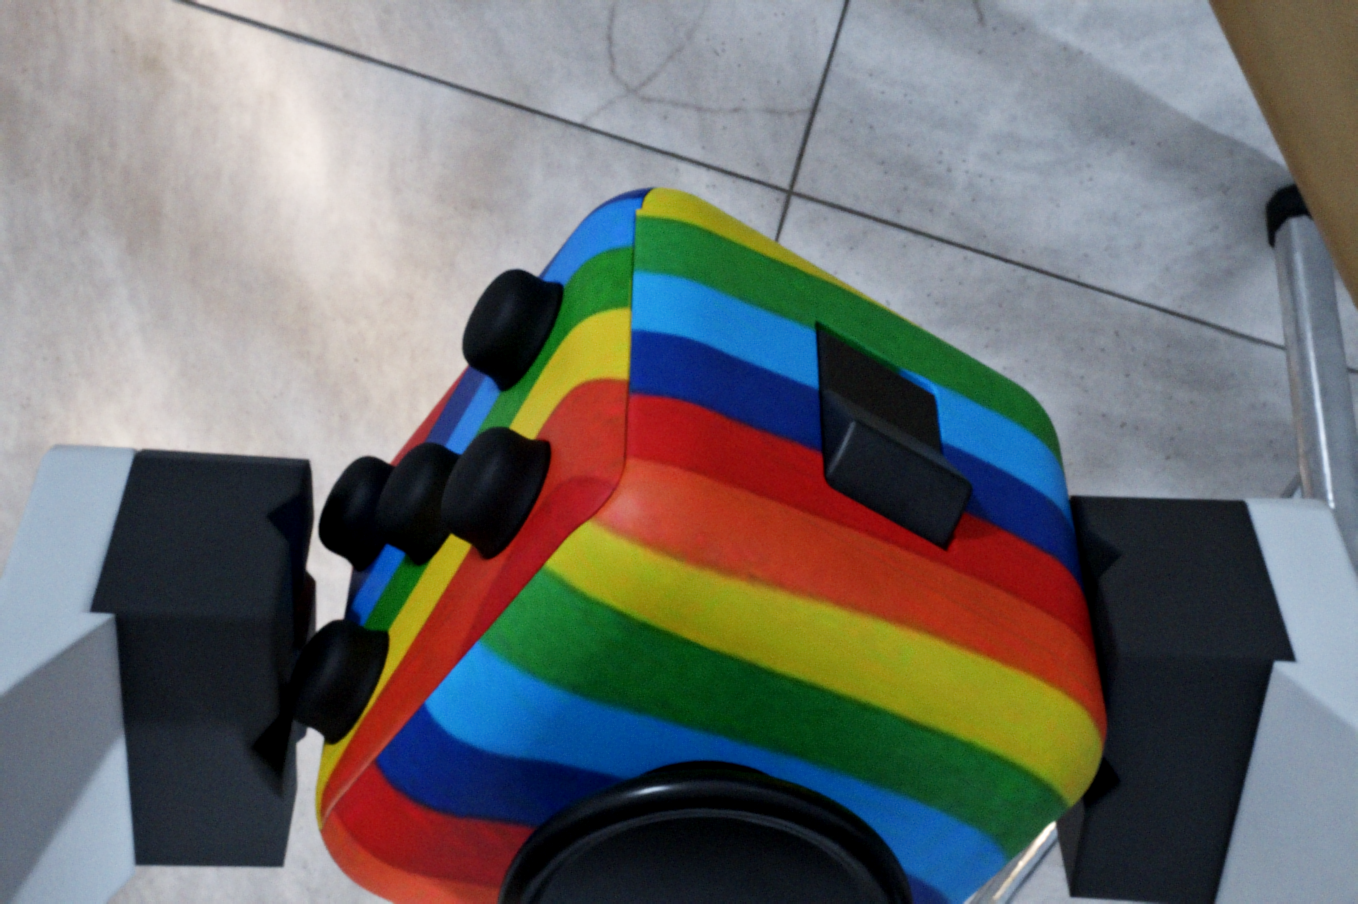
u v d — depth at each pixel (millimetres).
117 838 140
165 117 1025
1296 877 138
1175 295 974
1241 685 137
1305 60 193
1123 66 947
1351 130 194
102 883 140
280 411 1062
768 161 985
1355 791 132
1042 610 135
